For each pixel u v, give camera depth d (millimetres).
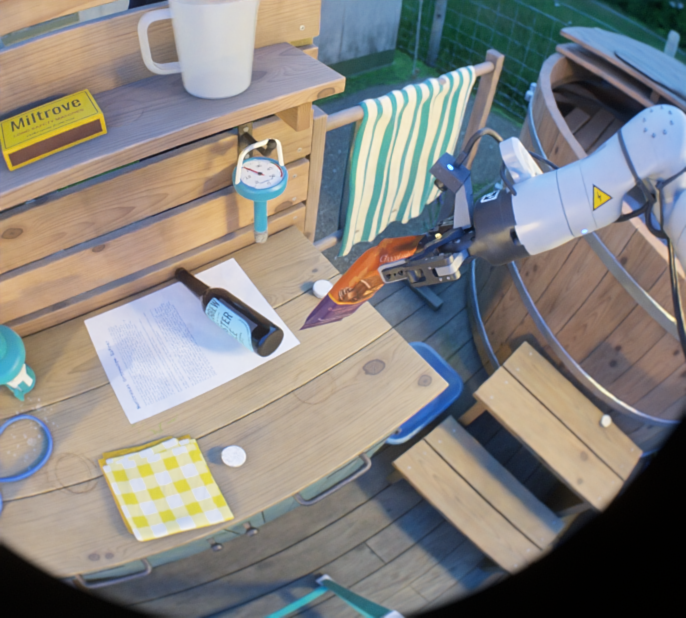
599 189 305
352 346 651
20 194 363
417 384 589
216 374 604
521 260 1226
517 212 363
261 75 529
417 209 1245
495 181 2342
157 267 729
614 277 815
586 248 916
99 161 400
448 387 1318
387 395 578
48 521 358
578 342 937
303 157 808
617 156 295
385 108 909
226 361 624
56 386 551
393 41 3323
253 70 539
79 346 618
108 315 673
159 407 550
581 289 931
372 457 1187
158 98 483
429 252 430
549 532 680
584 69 1652
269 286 745
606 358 838
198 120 449
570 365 960
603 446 739
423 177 1189
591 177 314
